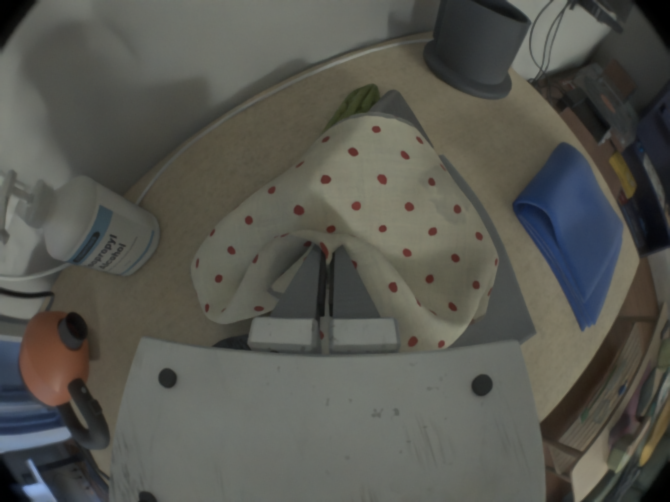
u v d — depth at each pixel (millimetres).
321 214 164
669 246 486
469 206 173
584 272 163
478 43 165
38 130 87
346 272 105
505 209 198
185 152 231
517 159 208
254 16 155
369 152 159
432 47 229
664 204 500
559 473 560
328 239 115
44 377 106
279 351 79
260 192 171
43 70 51
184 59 156
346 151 158
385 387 60
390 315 132
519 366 58
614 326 830
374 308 90
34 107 67
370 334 80
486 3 153
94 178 184
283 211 161
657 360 379
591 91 491
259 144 225
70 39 54
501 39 147
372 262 128
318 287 101
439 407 54
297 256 143
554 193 168
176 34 128
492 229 195
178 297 200
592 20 242
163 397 55
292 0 155
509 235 194
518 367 58
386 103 167
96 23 63
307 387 60
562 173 173
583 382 797
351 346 78
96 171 180
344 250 116
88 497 584
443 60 218
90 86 107
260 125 229
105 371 188
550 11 235
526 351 173
